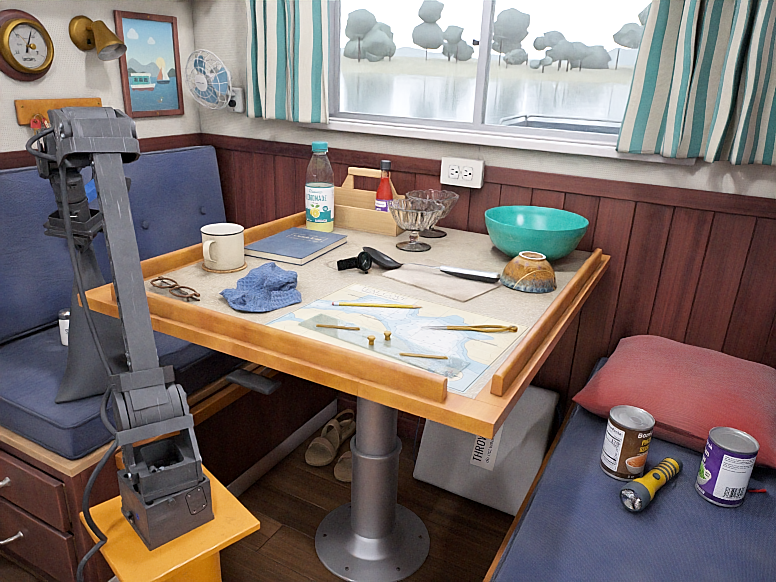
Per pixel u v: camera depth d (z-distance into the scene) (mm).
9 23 1405
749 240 1351
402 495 1729
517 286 1219
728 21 1209
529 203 1567
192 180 1912
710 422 1111
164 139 1904
